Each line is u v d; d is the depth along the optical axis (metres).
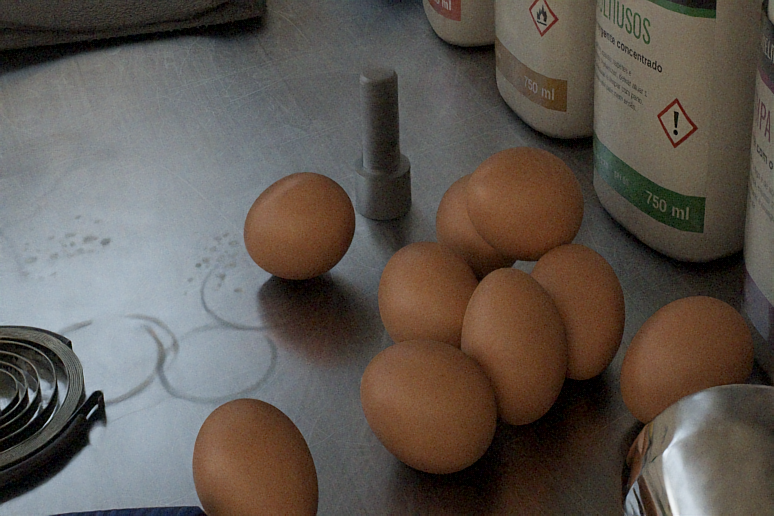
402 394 0.517
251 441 0.487
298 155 0.764
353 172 0.743
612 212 0.680
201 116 0.812
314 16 0.931
